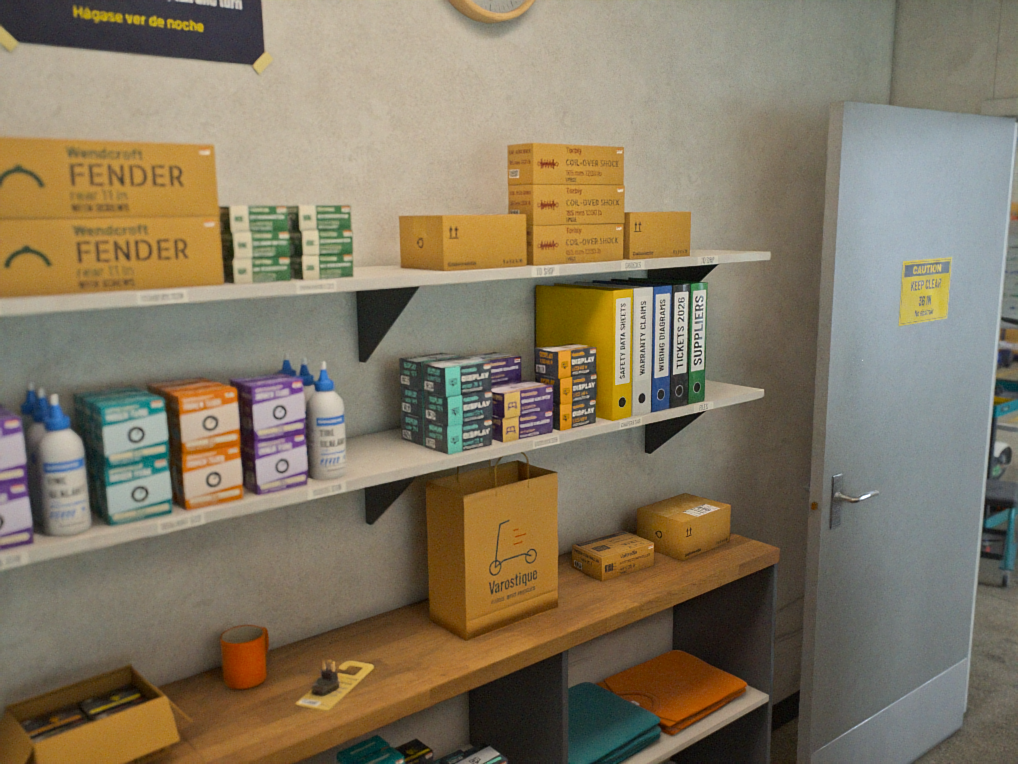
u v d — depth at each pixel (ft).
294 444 5.301
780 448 9.945
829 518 8.268
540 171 6.174
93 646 5.598
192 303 5.688
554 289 7.218
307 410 5.463
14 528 4.421
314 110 6.021
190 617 5.963
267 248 5.028
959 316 9.227
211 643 6.081
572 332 7.122
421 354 6.818
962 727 10.666
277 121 5.872
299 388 5.268
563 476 7.927
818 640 8.440
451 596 6.538
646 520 8.084
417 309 6.741
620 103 7.744
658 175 8.156
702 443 9.079
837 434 8.157
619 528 8.477
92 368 5.372
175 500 5.085
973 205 9.083
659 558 7.909
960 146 8.767
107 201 4.480
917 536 9.331
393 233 6.524
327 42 6.013
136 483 4.759
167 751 5.139
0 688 5.300
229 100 5.661
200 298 4.776
